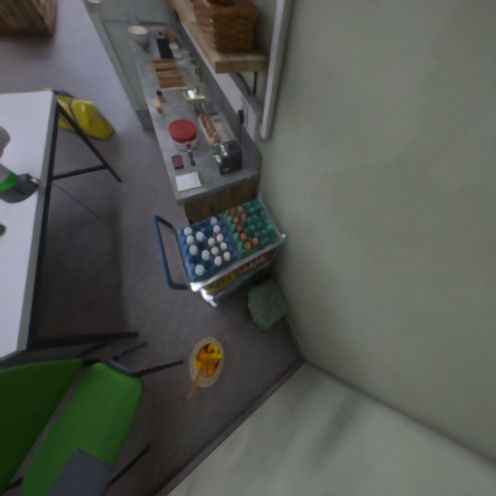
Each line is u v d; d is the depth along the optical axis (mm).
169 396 1138
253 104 689
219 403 1163
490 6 193
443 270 313
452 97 239
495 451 328
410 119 288
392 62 286
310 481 519
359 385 697
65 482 524
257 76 665
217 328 1364
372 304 495
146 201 1785
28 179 772
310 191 591
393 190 347
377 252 426
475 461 354
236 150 827
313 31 396
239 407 1170
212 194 886
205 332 1338
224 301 1464
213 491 721
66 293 1305
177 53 1176
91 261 1436
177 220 1744
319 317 834
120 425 728
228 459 842
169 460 1012
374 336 529
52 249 1429
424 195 303
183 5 669
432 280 334
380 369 552
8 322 585
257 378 1259
